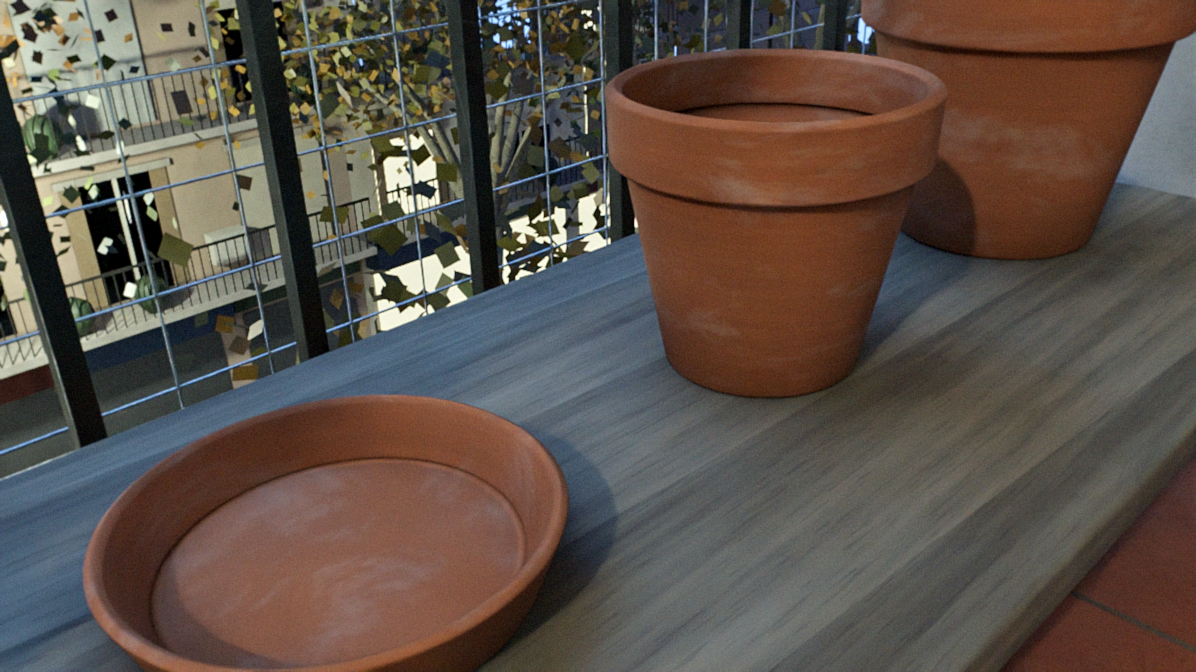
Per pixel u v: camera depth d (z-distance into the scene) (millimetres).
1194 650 573
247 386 420
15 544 330
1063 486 342
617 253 537
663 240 379
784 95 438
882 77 410
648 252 396
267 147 464
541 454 321
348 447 355
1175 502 695
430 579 298
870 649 278
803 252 358
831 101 431
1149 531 668
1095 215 512
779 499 340
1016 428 374
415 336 456
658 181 356
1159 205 577
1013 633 292
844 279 370
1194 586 620
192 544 316
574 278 509
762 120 439
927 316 459
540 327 461
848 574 305
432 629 279
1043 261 511
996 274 498
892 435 373
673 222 369
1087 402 389
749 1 660
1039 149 475
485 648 269
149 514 311
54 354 422
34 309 418
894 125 337
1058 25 436
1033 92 460
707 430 379
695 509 336
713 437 375
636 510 337
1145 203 581
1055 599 312
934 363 420
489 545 311
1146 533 666
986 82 464
